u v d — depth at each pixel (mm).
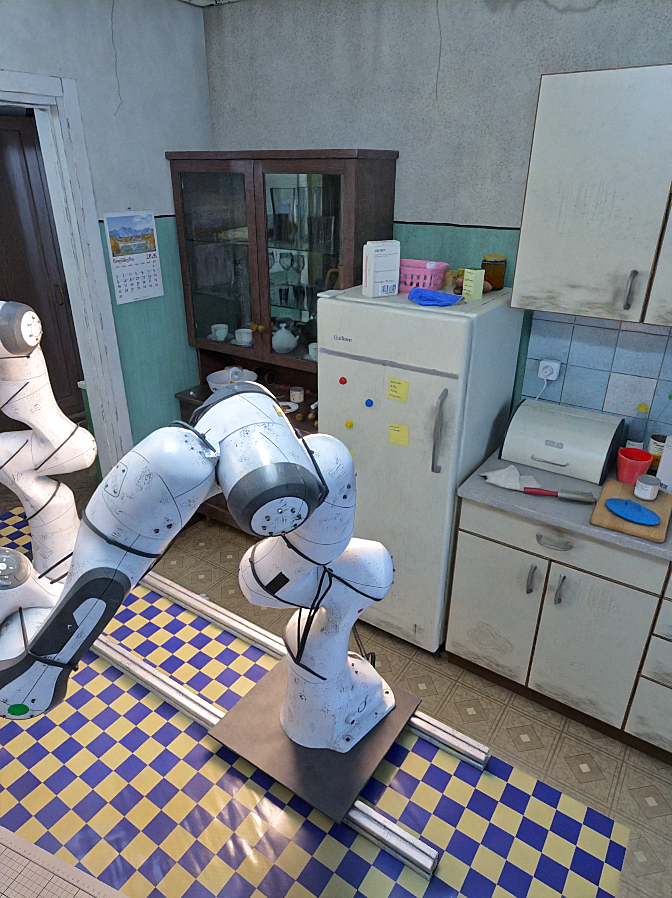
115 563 691
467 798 1023
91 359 2604
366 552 959
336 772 1027
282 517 663
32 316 1183
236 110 2665
